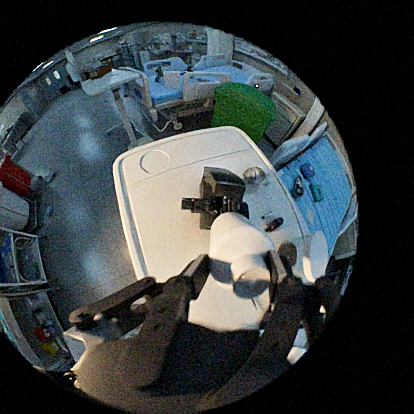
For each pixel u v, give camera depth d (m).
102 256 1.173
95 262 1.164
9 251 0.674
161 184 0.269
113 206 1.290
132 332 0.844
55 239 1.268
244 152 0.278
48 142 1.885
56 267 1.180
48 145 1.844
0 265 0.580
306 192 0.534
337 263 0.695
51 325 0.757
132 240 0.244
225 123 0.883
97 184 1.382
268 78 0.669
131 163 0.291
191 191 0.260
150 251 0.238
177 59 0.902
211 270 0.099
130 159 0.295
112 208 1.286
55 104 2.904
